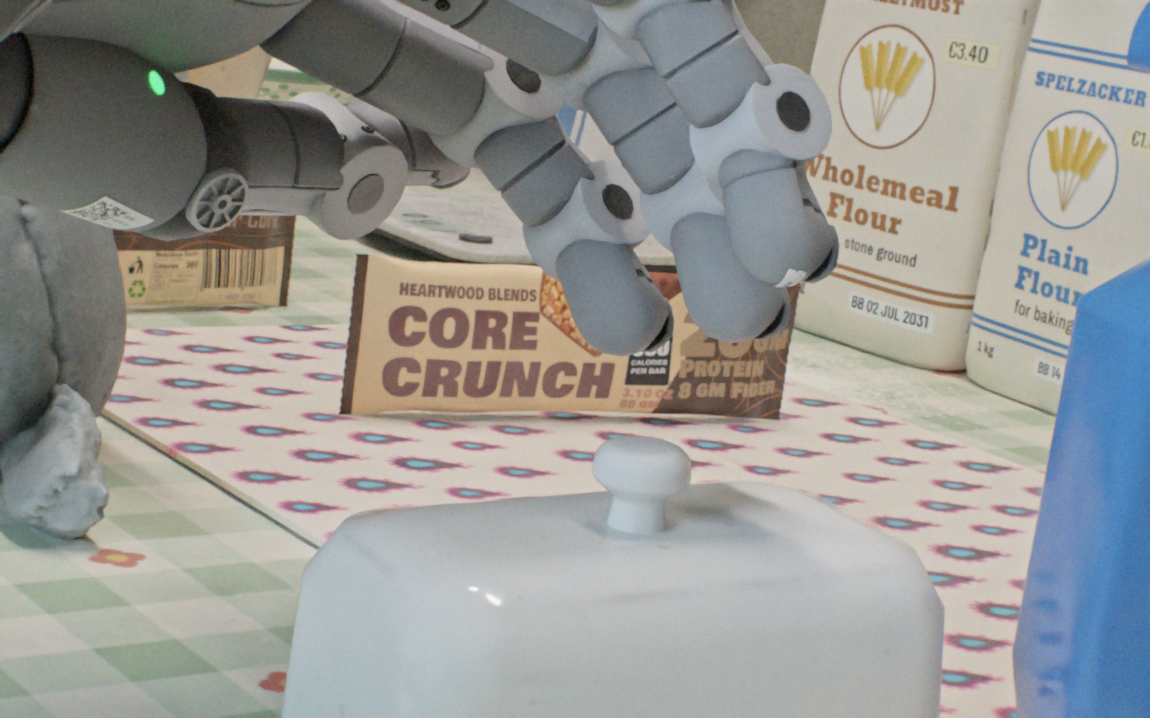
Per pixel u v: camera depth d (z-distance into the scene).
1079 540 0.538
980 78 1.009
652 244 1.195
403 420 0.807
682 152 0.535
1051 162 0.976
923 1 1.028
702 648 0.489
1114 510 0.527
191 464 0.720
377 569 0.488
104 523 0.656
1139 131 0.935
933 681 0.527
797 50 3.684
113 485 0.694
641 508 0.514
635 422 0.850
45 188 0.484
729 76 0.501
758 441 0.846
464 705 0.463
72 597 0.590
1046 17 0.983
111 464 0.717
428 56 0.543
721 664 0.492
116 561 0.623
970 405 0.981
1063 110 0.971
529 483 0.745
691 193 0.537
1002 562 0.726
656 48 0.507
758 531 0.525
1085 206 0.959
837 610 0.509
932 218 1.030
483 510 0.521
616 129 0.540
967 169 1.018
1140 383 0.520
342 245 1.172
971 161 1.017
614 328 0.556
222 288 0.965
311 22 0.528
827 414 0.908
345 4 0.531
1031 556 0.562
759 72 0.503
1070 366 0.549
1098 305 0.539
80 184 0.488
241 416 0.783
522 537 0.504
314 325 0.948
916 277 1.038
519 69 0.560
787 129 0.504
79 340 0.662
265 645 0.574
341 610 0.493
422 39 0.542
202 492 0.700
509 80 0.556
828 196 1.078
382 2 0.543
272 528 0.673
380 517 0.513
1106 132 0.949
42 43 0.466
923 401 0.976
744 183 0.504
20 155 0.469
